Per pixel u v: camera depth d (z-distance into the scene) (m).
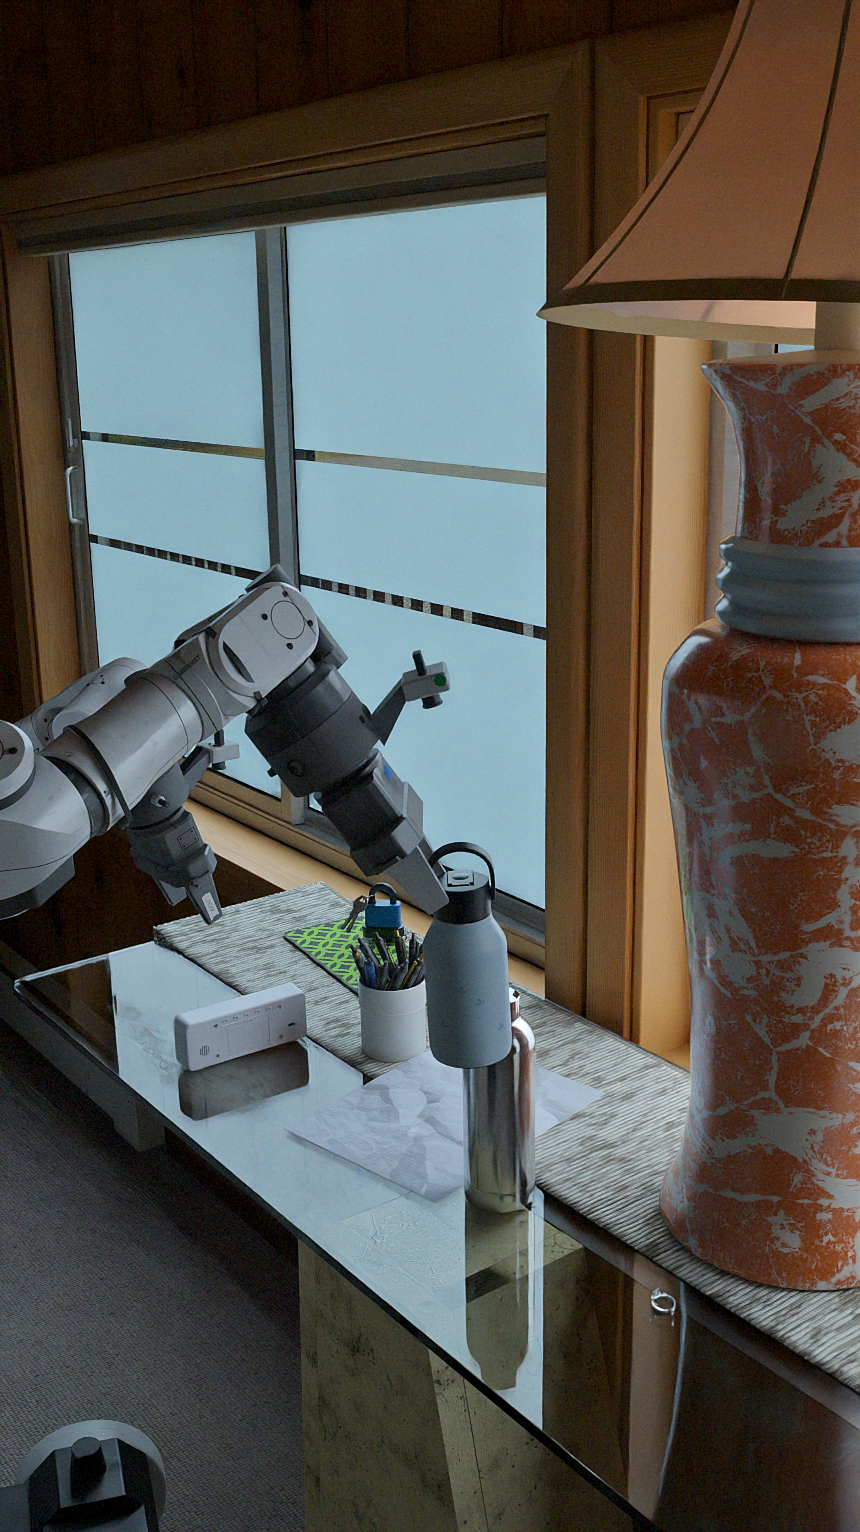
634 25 1.533
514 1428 1.346
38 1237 2.737
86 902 3.153
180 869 1.604
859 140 1.036
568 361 1.680
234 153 2.158
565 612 1.761
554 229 1.665
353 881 2.433
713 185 1.082
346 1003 1.890
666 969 1.816
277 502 2.453
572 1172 1.504
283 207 2.153
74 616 3.149
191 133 2.238
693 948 1.326
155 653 2.920
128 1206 2.831
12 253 2.911
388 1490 1.395
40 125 2.679
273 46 2.055
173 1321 2.498
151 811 1.585
